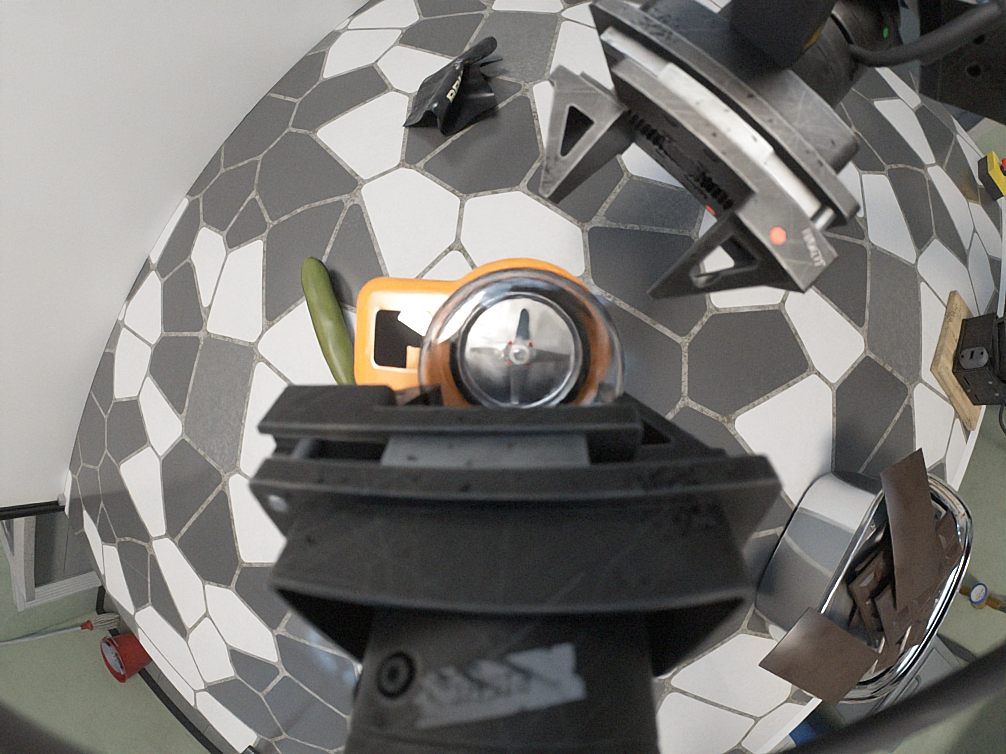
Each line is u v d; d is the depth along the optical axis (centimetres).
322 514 6.3
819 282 34.8
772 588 29.7
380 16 46.4
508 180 40.4
